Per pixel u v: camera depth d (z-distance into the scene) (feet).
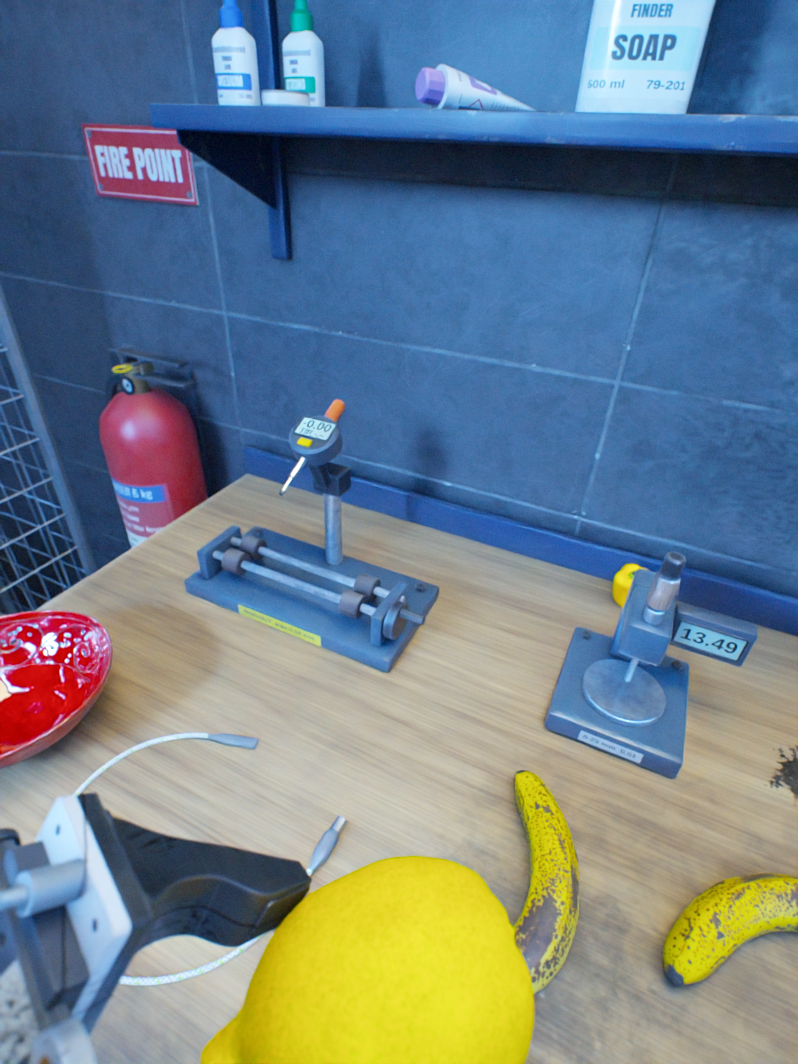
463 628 2.297
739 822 1.664
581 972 1.342
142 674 2.035
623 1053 1.223
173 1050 1.199
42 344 3.642
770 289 1.857
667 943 1.346
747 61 1.618
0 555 5.560
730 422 2.109
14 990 0.408
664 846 1.597
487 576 2.585
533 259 2.124
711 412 2.120
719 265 1.885
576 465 2.461
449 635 2.260
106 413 2.960
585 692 1.903
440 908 0.544
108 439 2.952
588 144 1.360
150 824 1.591
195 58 2.299
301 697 1.978
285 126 1.650
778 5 1.539
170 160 2.567
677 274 1.949
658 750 1.751
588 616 2.387
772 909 1.370
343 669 2.091
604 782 1.754
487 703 1.988
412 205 2.217
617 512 2.487
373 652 2.071
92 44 2.463
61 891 0.434
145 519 3.181
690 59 1.387
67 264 3.190
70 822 0.481
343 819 1.590
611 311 2.097
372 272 2.426
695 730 1.928
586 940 1.397
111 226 2.918
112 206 2.852
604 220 1.963
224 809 1.635
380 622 2.021
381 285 2.438
